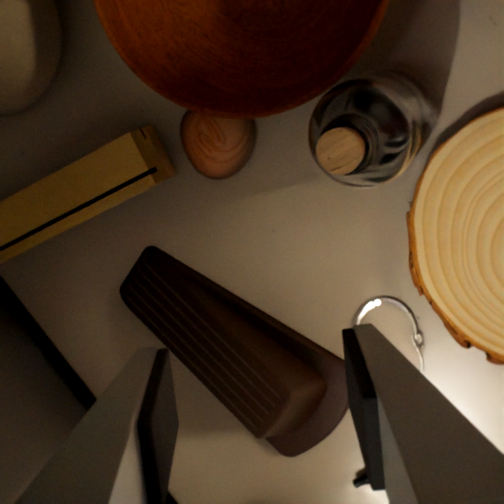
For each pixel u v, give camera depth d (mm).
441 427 120
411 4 407
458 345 436
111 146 435
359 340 158
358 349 155
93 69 456
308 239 445
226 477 488
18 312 516
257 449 479
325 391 454
